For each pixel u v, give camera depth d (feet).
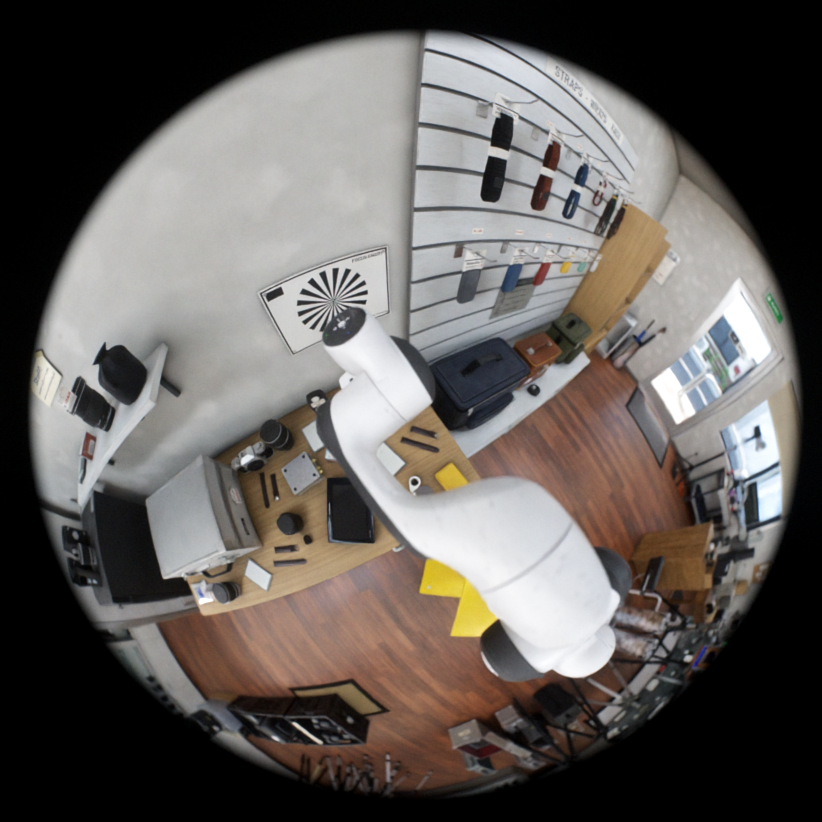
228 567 1.284
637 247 1.735
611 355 6.795
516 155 0.762
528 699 1.747
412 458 2.109
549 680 2.025
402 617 3.251
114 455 0.715
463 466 2.094
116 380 0.390
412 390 0.879
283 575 1.515
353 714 1.537
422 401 0.927
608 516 4.142
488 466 4.739
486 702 1.912
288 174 0.545
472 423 2.776
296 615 3.012
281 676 1.975
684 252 1.825
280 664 2.196
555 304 3.479
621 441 5.120
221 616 2.483
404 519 0.622
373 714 1.693
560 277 2.736
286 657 2.361
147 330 0.609
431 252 1.465
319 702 1.576
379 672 2.505
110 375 0.342
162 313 0.641
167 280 0.536
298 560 1.600
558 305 3.592
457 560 0.502
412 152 0.699
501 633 0.503
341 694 1.993
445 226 1.285
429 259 1.521
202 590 1.155
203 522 1.152
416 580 3.644
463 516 0.530
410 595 3.491
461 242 1.516
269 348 1.484
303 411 2.264
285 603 3.108
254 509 1.765
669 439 5.234
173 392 1.022
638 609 1.773
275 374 1.732
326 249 1.110
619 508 4.214
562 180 1.014
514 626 0.367
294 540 1.689
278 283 1.098
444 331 2.517
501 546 0.442
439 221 1.225
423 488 1.924
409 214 1.148
